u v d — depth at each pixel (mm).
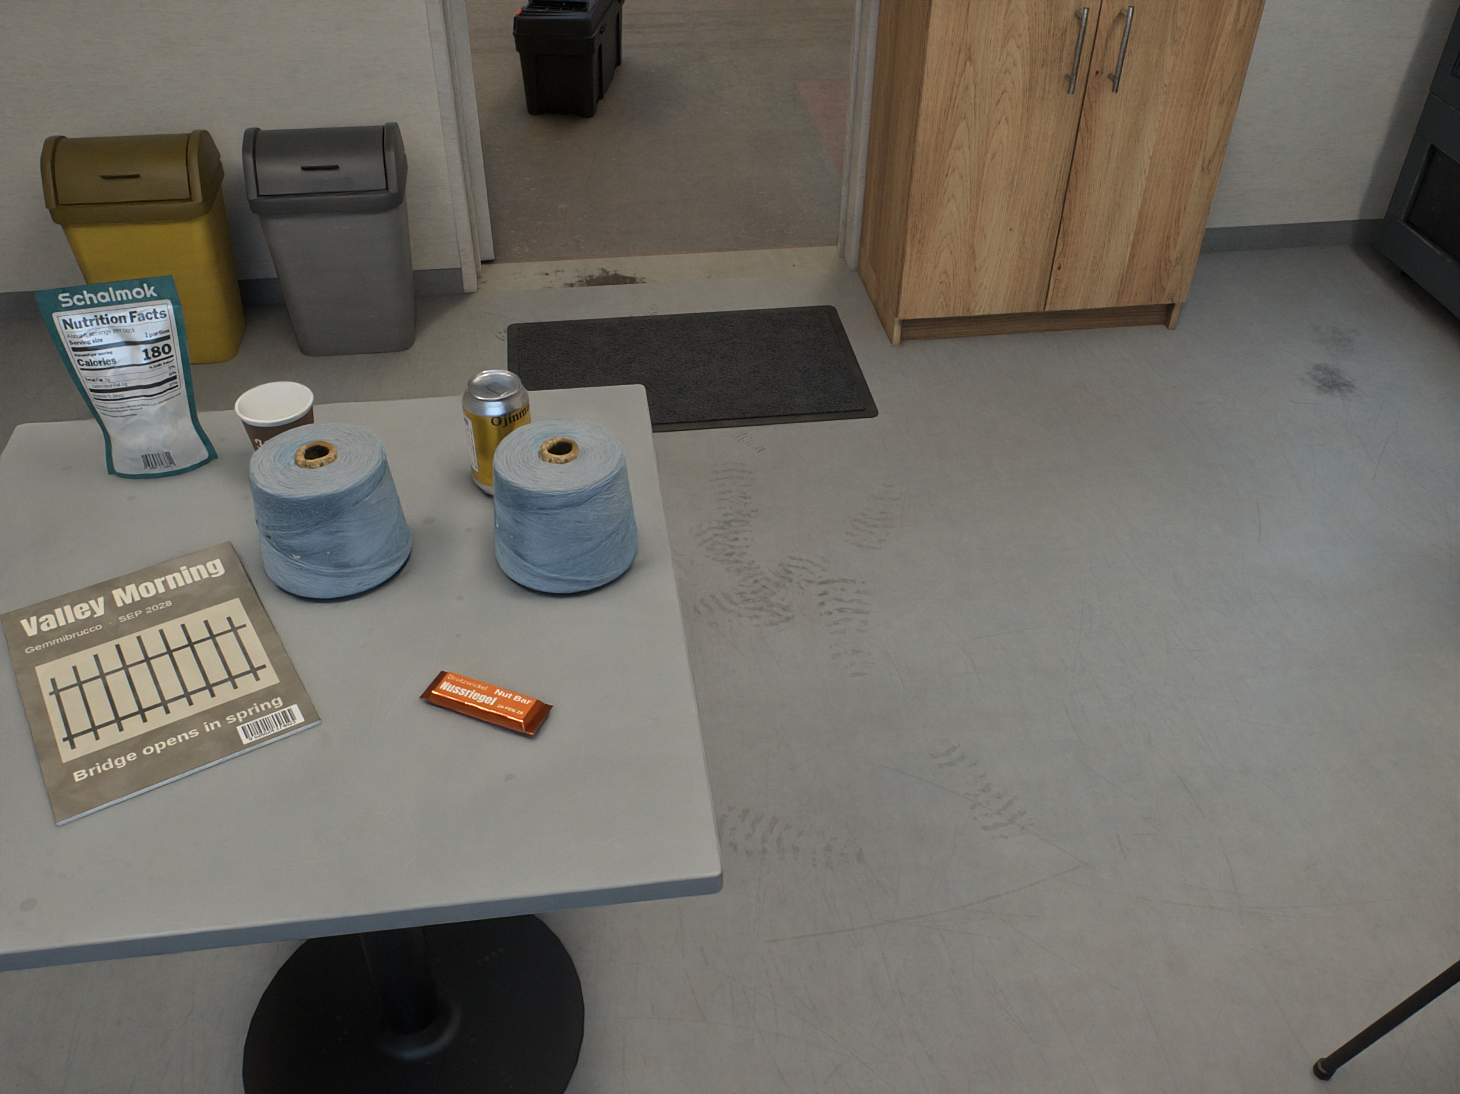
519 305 3154
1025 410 2816
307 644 1159
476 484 1328
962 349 3014
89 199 2649
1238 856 1897
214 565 1235
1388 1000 1717
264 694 1104
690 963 1749
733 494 2569
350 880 963
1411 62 3156
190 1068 1625
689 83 4349
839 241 3348
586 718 1093
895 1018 1689
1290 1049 1661
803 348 2997
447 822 1006
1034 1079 1626
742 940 1778
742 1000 1707
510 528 1185
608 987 1720
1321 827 1940
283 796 1025
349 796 1025
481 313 3122
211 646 1149
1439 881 1866
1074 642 2247
